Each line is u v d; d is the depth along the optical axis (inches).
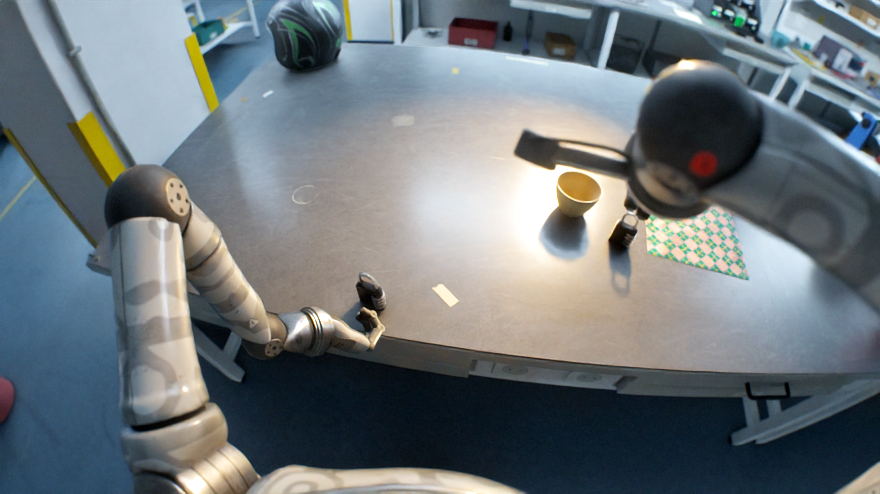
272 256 27.48
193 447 7.68
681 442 47.23
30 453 38.28
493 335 23.85
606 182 33.82
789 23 90.91
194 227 10.76
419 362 27.92
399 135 37.58
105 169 28.91
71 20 20.54
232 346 49.90
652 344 23.26
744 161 4.53
